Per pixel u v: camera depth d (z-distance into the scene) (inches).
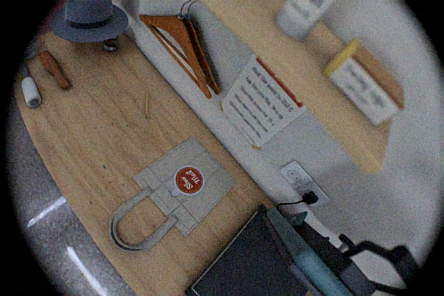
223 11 9.44
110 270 43.55
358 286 12.51
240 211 28.52
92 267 42.16
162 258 21.77
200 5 21.91
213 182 28.73
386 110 9.06
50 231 41.36
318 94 8.70
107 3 25.27
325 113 8.77
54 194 45.39
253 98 23.83
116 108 27.82
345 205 22.69
